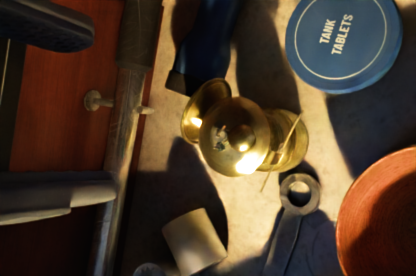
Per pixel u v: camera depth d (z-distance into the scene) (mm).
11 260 338
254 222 379
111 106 386
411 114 320
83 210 392
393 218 311
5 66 302
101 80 382
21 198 134
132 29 355
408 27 323
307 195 357
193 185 411
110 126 369
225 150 293
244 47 390
